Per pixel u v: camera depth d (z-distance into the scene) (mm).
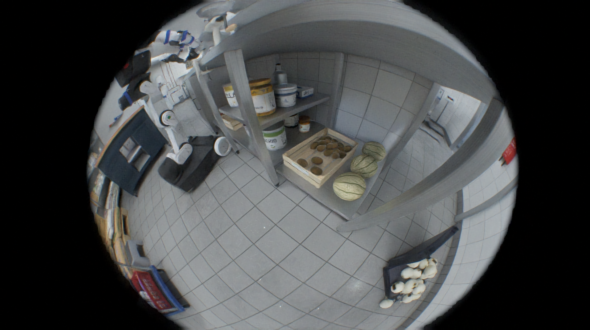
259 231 681
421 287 208
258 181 905
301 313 327
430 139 1342
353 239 644
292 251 611
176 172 685
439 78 128
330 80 675
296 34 111
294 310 344
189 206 744
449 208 663
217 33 170
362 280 463
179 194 801
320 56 550
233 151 1108
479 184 395
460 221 490
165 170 584
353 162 611
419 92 369
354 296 392
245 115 363
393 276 395
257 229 689
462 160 70
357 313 285
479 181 404
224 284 420
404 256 363
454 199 708
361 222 367
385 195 819
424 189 140
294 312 332
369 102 635
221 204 780
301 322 268
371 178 664
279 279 494
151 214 619
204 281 395
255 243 632
